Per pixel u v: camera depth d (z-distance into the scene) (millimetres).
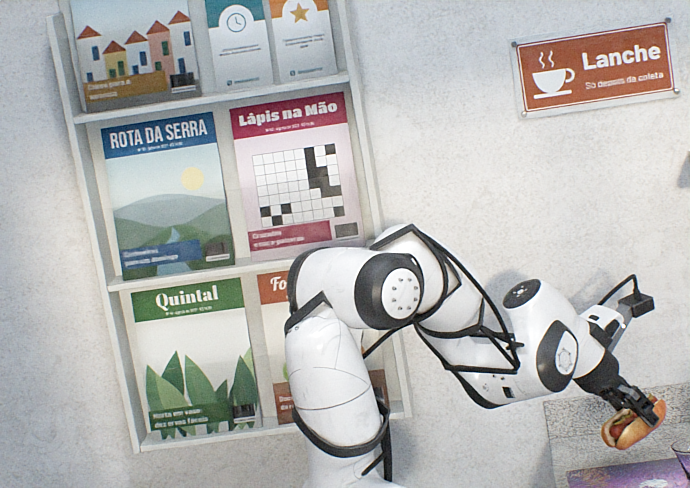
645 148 2830
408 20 2813
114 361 3000
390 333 2298
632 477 2703
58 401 3027
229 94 2779
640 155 2833
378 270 2158
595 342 2549
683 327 2897
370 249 2275
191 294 2938
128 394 2917
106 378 3009
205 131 2864
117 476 3052
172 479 3044
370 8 2813
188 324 2941
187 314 2940
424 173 2872
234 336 2932
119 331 2915
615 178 2846
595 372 2567
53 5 2858
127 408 2923
